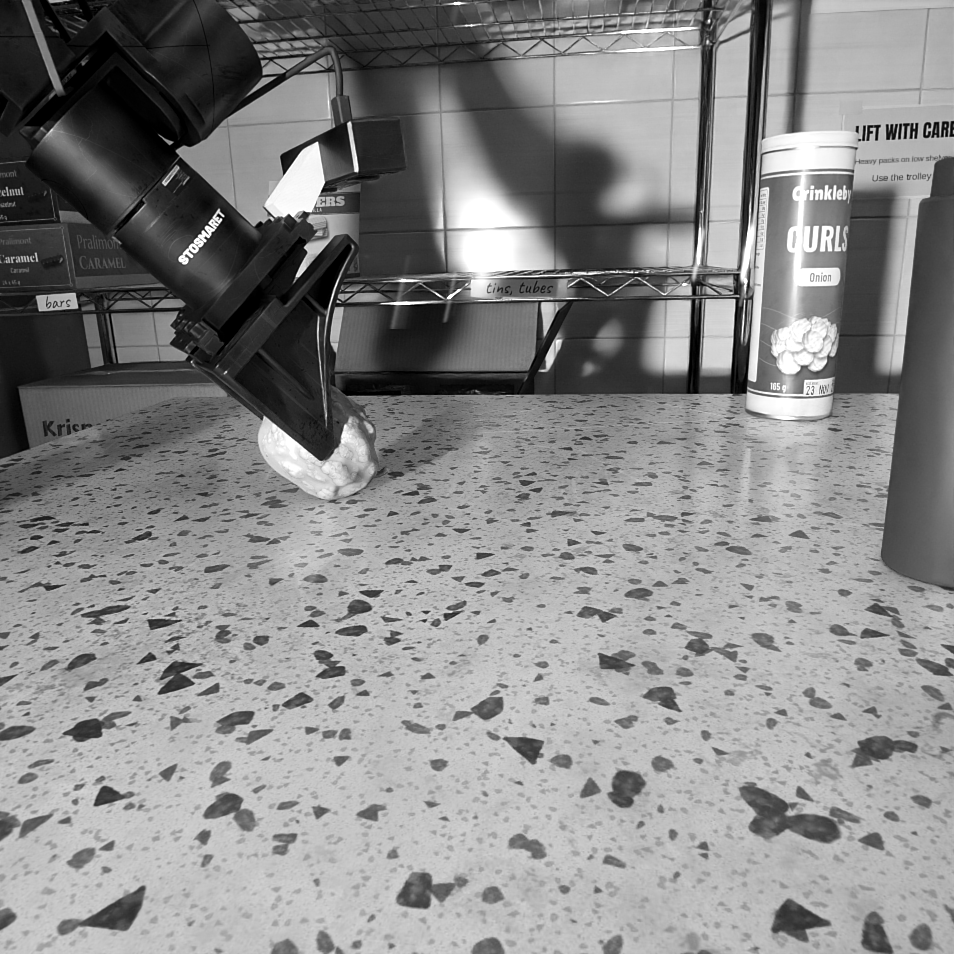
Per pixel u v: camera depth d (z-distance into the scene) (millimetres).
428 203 1385
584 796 204
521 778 212
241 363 378
